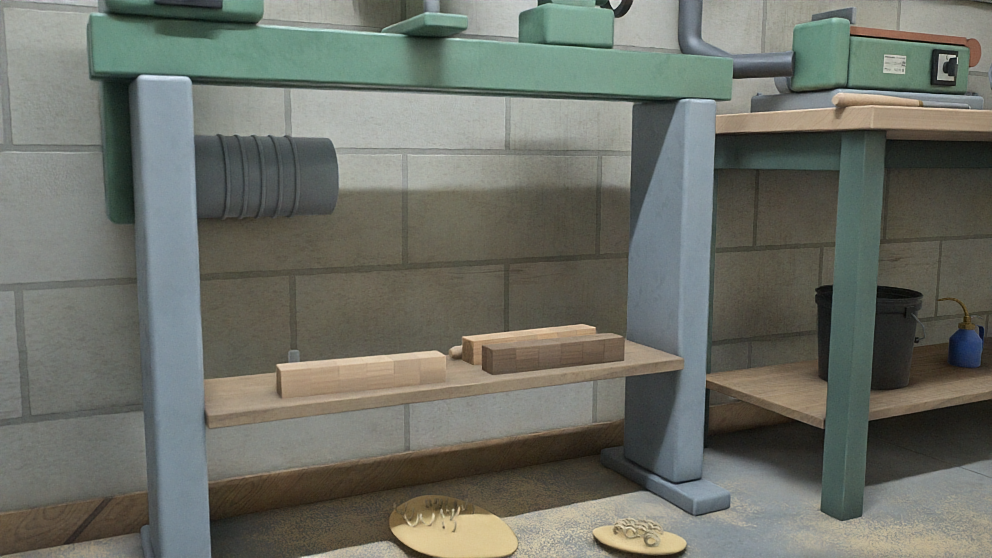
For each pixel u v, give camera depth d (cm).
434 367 162.5
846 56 190.8
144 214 136.8
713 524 180.2
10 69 156.4
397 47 153.7
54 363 165.4
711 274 221.3
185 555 145.6
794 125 184.7
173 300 139.9
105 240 166.7
